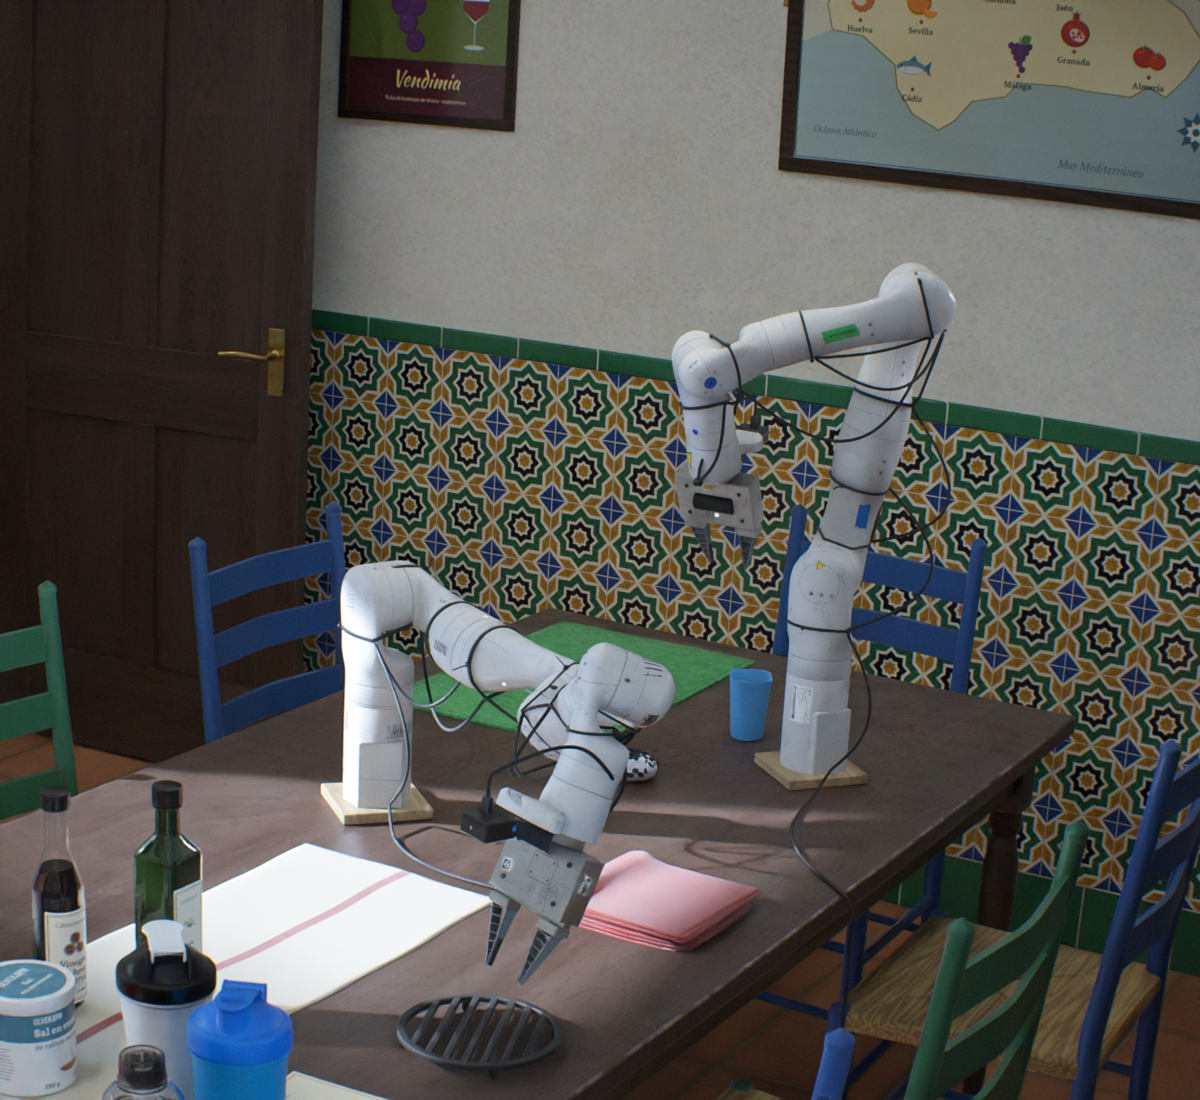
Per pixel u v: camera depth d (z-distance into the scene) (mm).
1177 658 4456
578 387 5029
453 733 3510
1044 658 4600
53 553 5485
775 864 3058
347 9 5134
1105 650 4530
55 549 5480
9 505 5497
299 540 5167
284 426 5109
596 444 5033
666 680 2480
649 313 4917
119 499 5365
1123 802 4570
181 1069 2180
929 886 4194
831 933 3113
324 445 5406
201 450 5236
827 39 4580
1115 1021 3307
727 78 4718
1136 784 4548
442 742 3467
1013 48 4387
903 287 3161
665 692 2475
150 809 3127
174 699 5398
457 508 5250
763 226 4743
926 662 4734
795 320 3177
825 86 4602
